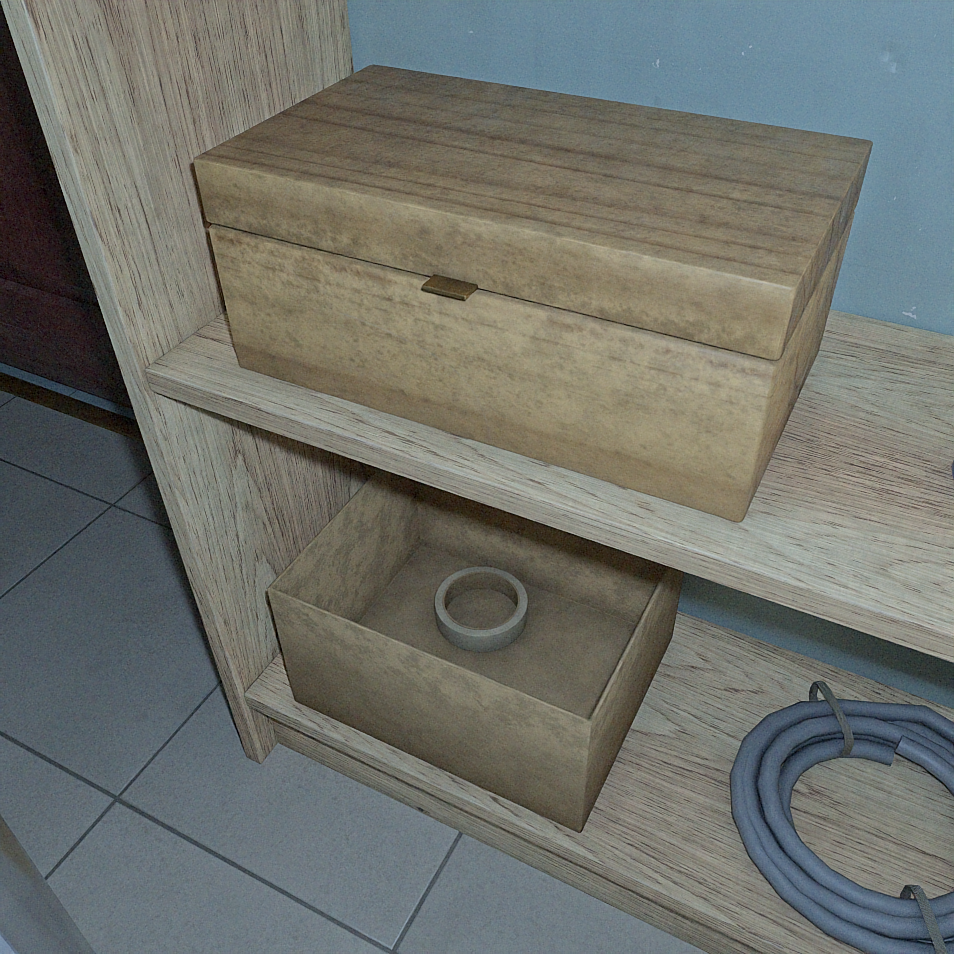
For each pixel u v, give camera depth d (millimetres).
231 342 677
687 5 626
